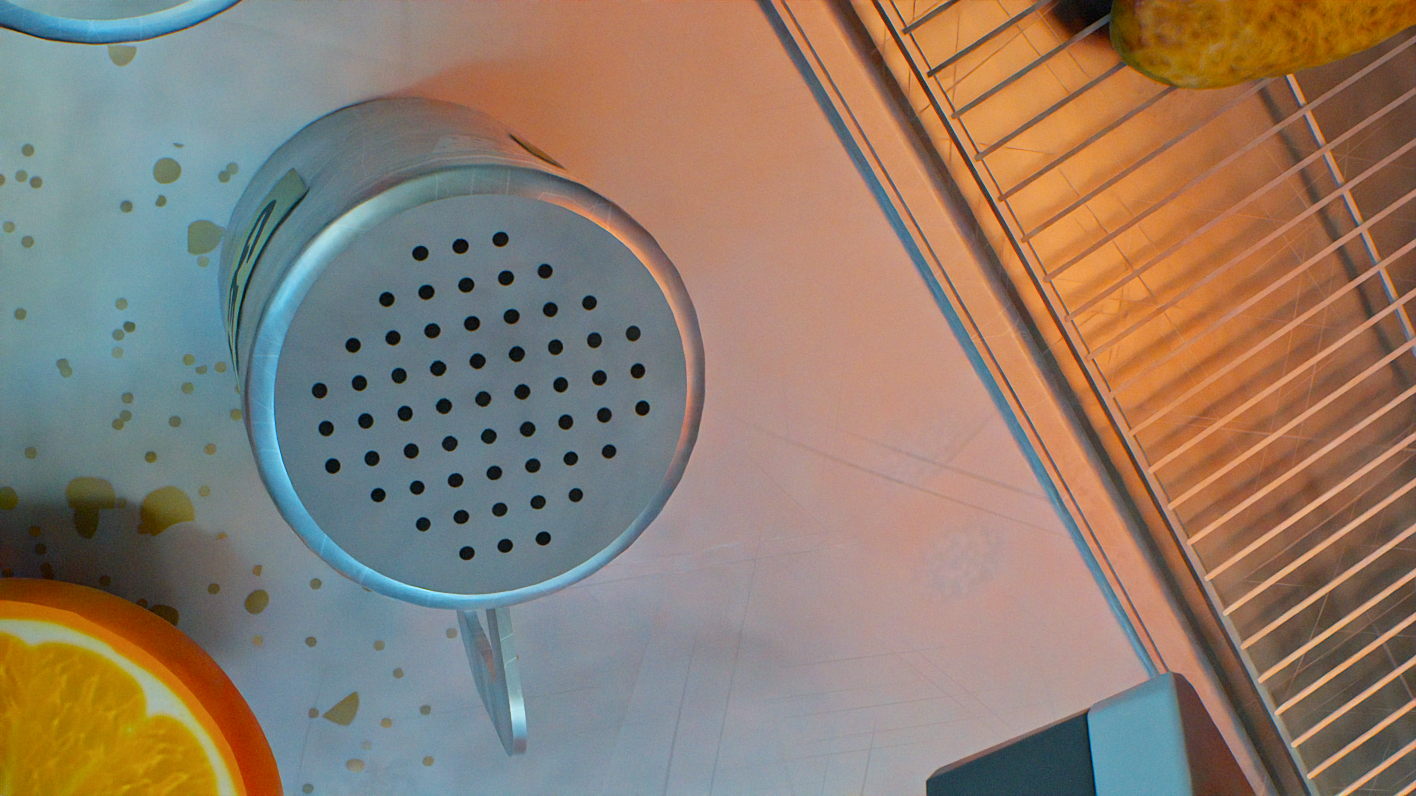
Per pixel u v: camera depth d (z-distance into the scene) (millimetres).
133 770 411
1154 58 531
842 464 489
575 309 368
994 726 523
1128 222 562
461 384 369
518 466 377
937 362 484
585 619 492
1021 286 583
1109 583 511
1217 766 122
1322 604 641
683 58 447
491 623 413
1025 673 520
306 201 384
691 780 513
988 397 490
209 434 458
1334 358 610
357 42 432
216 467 461
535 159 387
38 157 428
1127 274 588
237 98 432
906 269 474
